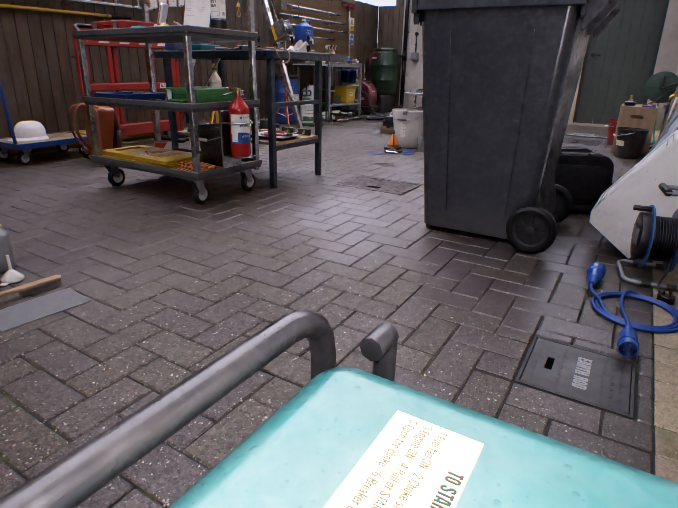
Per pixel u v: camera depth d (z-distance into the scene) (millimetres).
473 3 1802
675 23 6498
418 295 1608
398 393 348
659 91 5304
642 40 6830
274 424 320
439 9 1877
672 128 3575
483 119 1957
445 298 1591
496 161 1991
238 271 1764
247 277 1714
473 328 1414
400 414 326
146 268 1769
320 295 1592
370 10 8384
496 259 1940
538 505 258
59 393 1084
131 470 883
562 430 1008
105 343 1287
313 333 410
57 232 2132
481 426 317
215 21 2428
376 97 8254
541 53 1761
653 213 1683
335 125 6407
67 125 4320
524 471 281
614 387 1150
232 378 324
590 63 7254
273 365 1209
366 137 5335
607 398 1110
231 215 2424
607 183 2523
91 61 4388
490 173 2022
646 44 6819
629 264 1908
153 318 1421
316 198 2779
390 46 8712
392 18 8541
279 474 276
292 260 1875
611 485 271
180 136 3378
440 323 1431
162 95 2838
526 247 1987
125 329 1357
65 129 4312
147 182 3076
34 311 1436
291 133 3072
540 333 1386
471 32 1861
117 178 2946
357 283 1684
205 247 1998
